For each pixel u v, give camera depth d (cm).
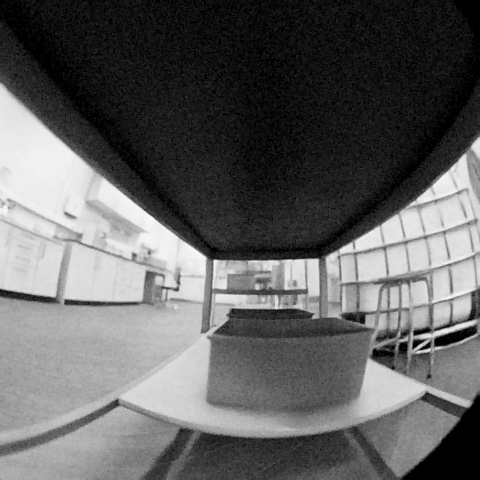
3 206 131.5
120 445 23.6
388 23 7.0
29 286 150.9
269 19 13.1
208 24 14.8
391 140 23.7
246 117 27.9
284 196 50.8
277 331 54.6
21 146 179.1
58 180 249.4
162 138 34.1
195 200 58.2
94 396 44.9
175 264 700.6
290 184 44.8
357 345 25.7
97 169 34.3
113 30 14.8
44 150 218.5
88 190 315.2
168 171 44.5
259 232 83.0
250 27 14.5
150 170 44.5
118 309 264.8
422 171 25.0
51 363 56.4
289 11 11.5
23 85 15.3
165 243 624.7
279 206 57.0
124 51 17.9
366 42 11.1
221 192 52.2
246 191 50.4
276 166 38.9
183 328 201.7
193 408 27.7
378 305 55.6
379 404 14.0
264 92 23.0
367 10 7.2
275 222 70.1
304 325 52.4
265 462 19.1
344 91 19.1
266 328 56.2
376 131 23.4
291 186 45.5
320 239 88.1
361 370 22.7
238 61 19.1
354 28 10.2
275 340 31.9
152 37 16.4
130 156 39.6
